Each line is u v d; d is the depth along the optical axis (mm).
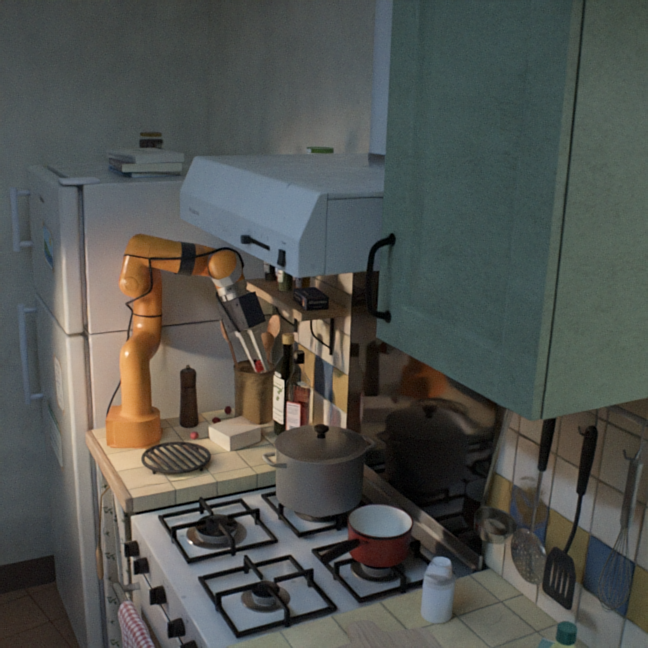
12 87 2640
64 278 2243
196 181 1780
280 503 2001
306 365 2443
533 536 1521
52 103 2711
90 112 2777
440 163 1223
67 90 2723
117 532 2311
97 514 2483
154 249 2127
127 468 2143
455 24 1154
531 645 1515
